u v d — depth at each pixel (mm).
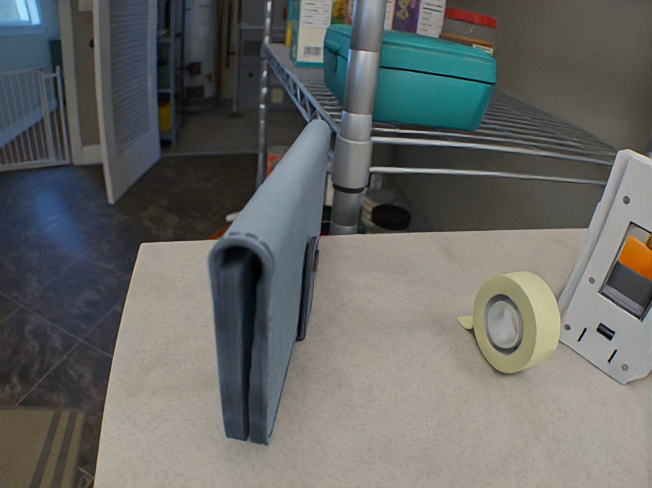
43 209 2099
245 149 3102
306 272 204
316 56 640
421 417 190
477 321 233
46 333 1318
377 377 210
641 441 172
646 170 173
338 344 229
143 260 277
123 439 160
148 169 2663
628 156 183
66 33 2151
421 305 264
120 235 1941
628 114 475
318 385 203
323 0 587
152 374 195
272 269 109
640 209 181
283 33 3685
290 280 159
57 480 865
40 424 995
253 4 3520
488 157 861
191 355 210
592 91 538
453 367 219
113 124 2040
